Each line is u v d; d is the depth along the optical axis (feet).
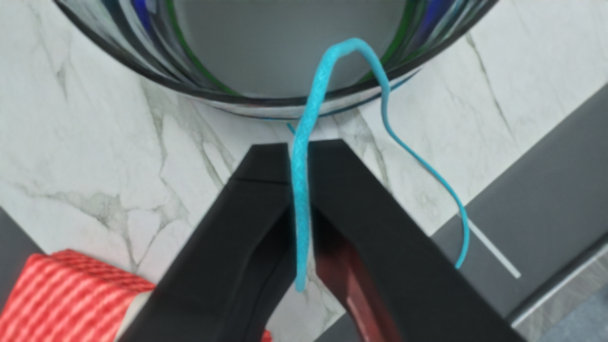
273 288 0.286
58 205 1.148
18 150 1.147
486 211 1.122
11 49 1.140
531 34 1.101
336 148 0.305
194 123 1.132
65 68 1.138
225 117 1.129
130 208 1.143
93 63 1.135
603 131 1.108
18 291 0.945
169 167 1.137
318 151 0.304
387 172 1.121
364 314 0.250
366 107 1.118
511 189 1.118
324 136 1.123
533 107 1.106
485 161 1.113
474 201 1.122
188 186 1.137
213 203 0.271
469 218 1.123
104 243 1.148
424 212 1.121
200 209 1.138
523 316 1.102
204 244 0.246
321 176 0.283
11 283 1.163
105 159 1.141
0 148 1.148
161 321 0.211
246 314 0.243
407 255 0.230
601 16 1.095
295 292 1.137
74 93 1.139
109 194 1.144
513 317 1.115
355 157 0.295
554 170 1.114
